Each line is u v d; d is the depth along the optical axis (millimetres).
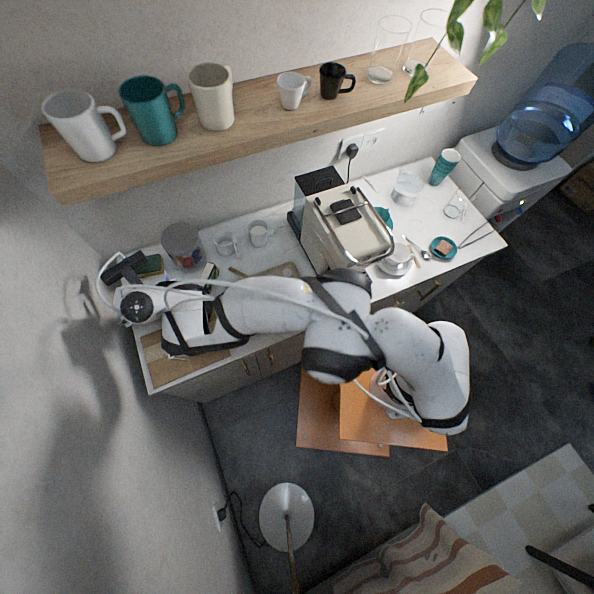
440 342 553
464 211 1172
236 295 543
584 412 1720
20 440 436
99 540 518
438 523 1165
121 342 915
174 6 548
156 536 700
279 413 1654
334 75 675
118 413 735
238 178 971
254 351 918
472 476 1564
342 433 933
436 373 555
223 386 1352
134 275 798
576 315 1972
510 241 2203
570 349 1873
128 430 752
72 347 648
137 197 872
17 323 515
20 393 466
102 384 712
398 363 513
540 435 1659
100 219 885
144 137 589
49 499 448
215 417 1634
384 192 1205
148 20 550
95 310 823
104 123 552
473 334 1889
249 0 585
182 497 929
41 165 689
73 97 539
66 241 809
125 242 1010
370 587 1063
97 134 541
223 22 597
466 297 1997
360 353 497
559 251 2180
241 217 1126
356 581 1127
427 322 1912
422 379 562
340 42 726
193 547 876
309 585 1361
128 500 641
